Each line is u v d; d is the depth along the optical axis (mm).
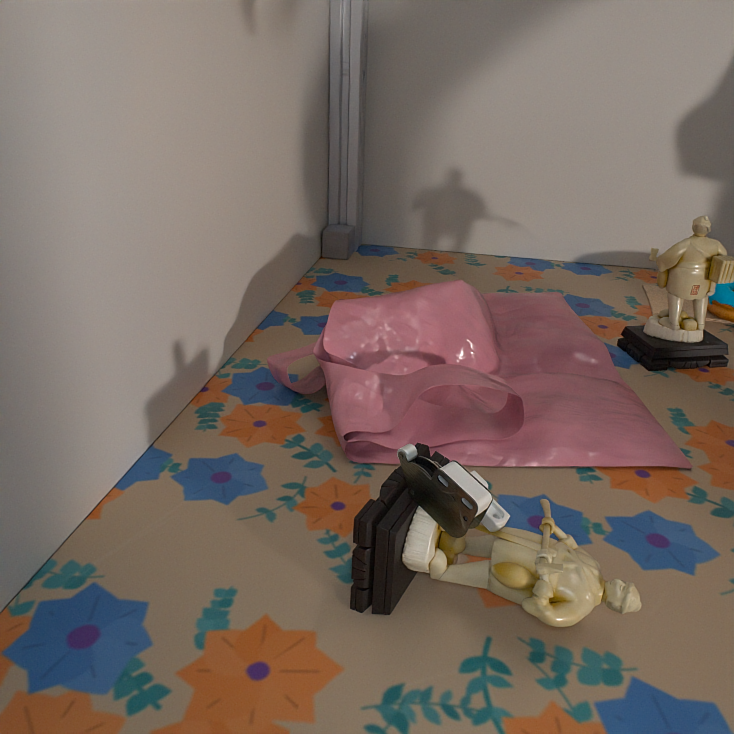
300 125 781
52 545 401
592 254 942
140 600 374
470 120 902
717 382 633
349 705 320
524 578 338
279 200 738
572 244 942
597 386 588
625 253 933
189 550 410
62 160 371
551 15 836
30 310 359
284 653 345
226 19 555
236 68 586
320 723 311
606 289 854
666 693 331
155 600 374
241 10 582
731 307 743
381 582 358
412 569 370
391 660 344
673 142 867
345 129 906
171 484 468
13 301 345
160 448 507
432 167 935
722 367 662
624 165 889
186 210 523
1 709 313
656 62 835
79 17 371
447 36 867
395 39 879
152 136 461
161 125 471
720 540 434
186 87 501
